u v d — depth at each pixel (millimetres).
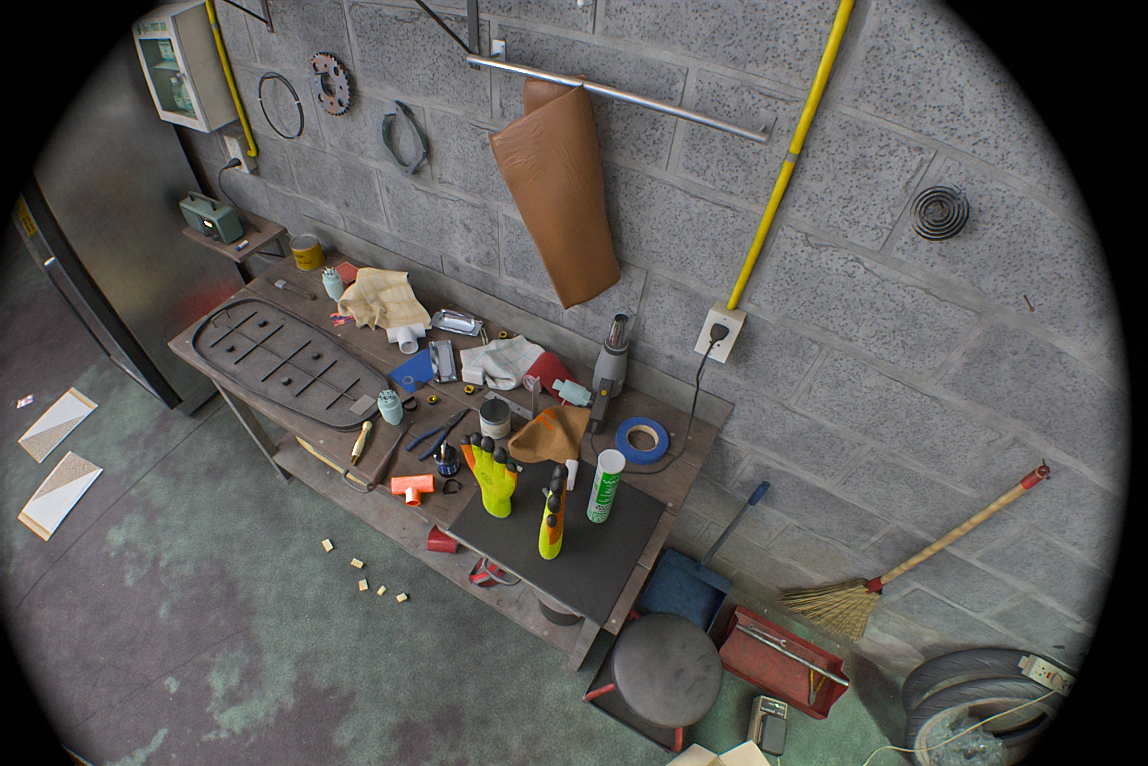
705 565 1777
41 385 2271
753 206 876
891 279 827
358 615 1748
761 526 1515
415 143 1135
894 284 830
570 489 1168
